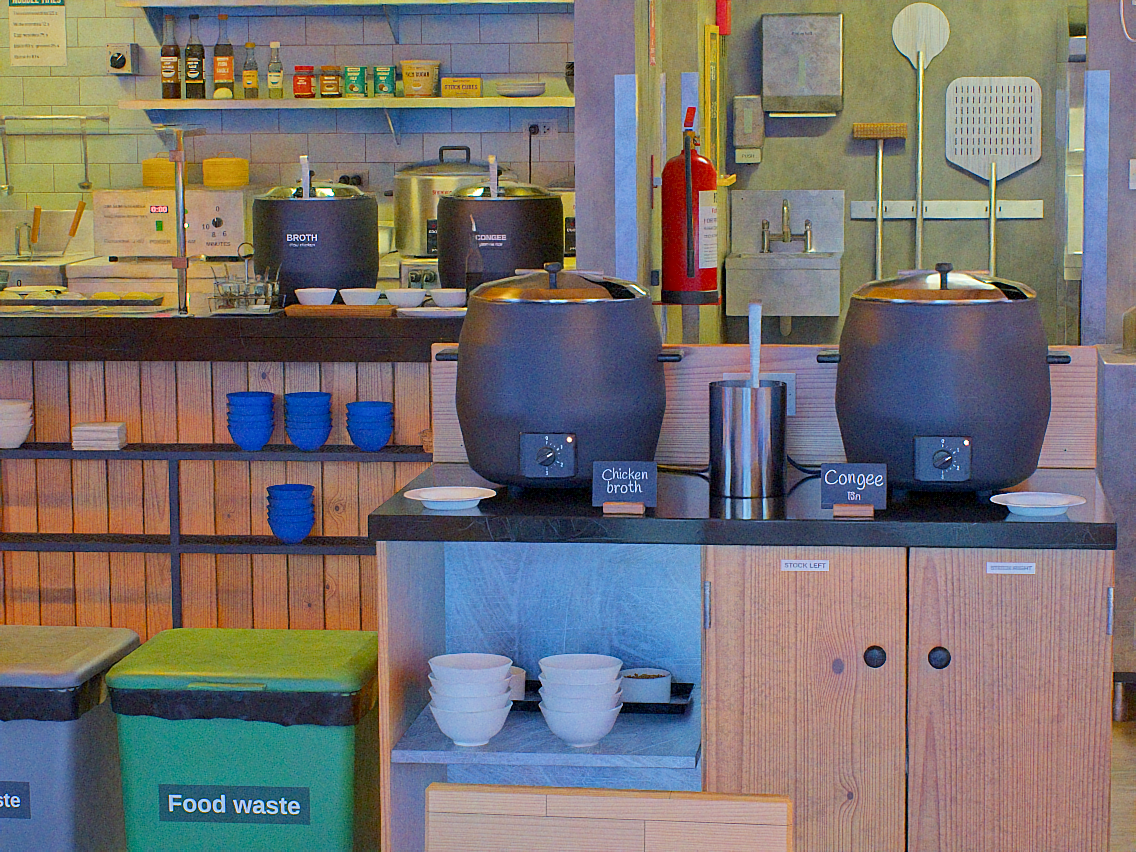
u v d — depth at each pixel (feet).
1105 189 23.289
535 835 8.303
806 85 33.538
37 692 14.953
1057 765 14.136
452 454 16.158
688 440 15.986
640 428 14.897
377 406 24.291
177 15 32.945
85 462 25.165
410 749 14.701
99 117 32.986
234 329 24.210
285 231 25.192
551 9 32.417
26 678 14.942
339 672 14.816
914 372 14.463
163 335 24.291
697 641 16.147
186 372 24.958
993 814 14.204
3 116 33.113
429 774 15.834
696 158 24.901
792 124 34.034
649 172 24.913
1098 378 22.666
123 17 33.024
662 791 8.269
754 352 15.048
